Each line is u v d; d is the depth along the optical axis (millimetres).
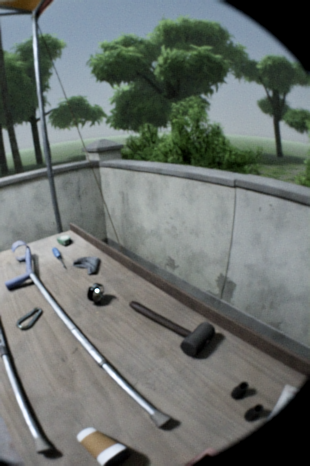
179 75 9640
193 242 1663
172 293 756
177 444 280
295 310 964
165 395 418
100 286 785
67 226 2510
